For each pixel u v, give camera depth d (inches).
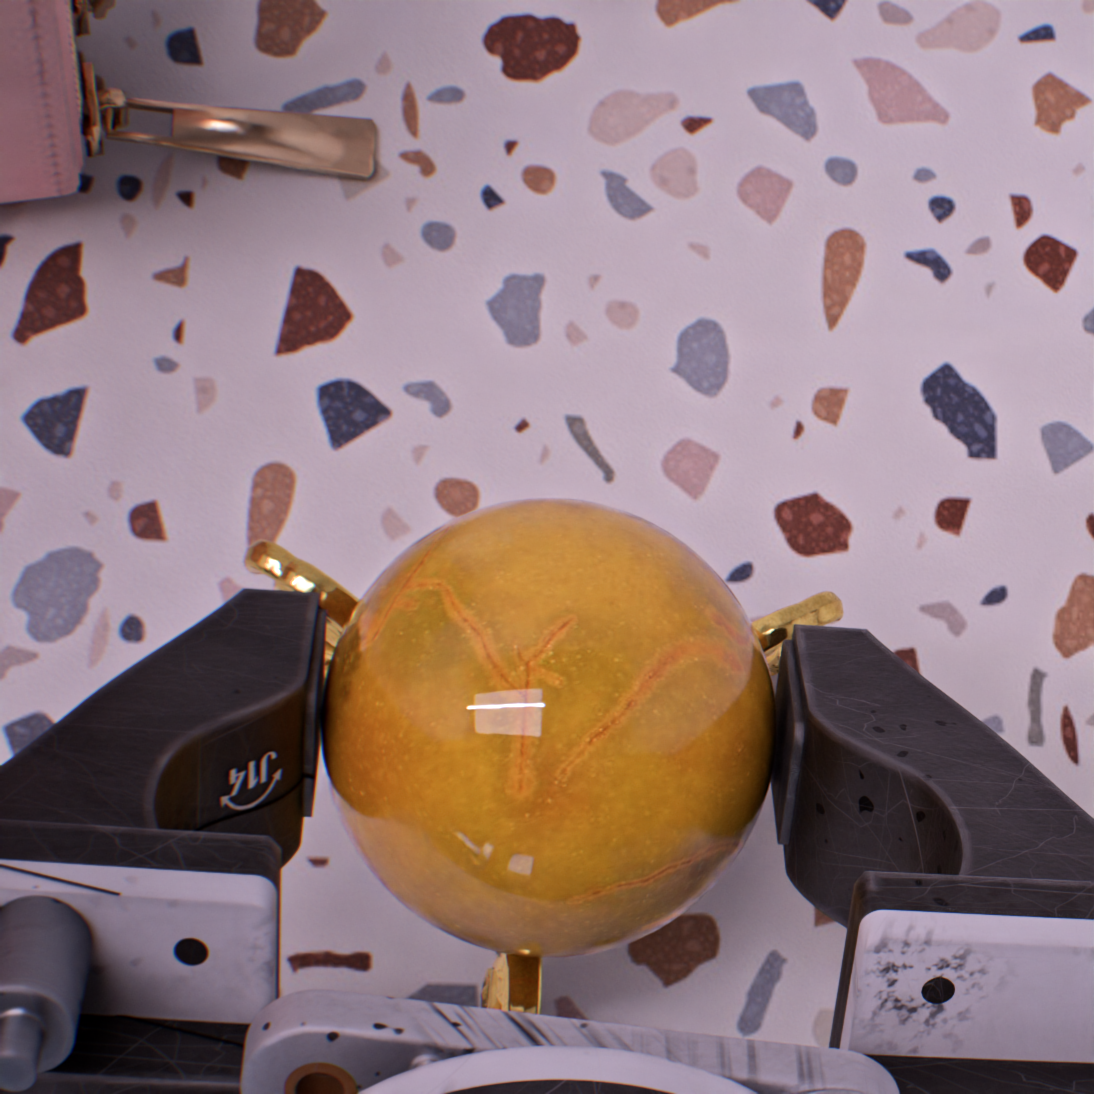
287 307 14.26
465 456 14.38
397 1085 8.54
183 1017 9.45
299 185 14.38
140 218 14.13
